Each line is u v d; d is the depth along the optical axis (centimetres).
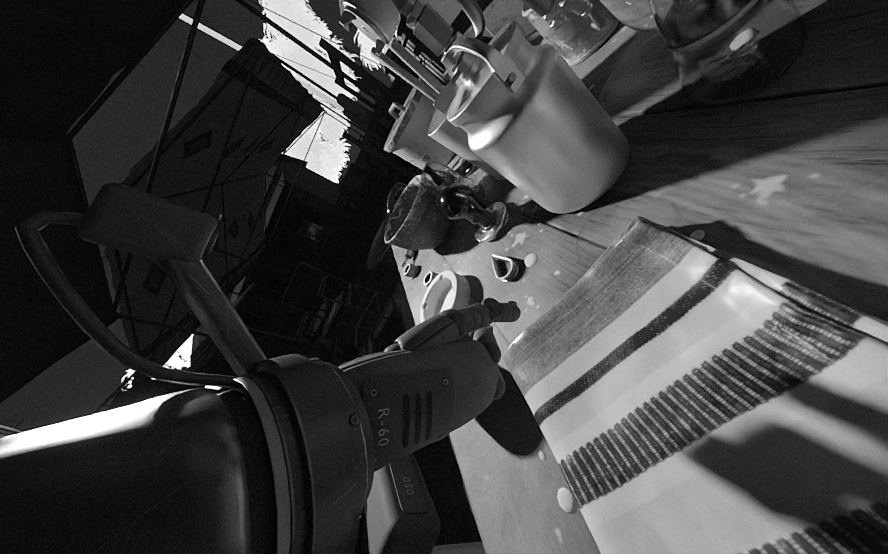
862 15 14.9
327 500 6.6
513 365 23.2
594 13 29.3
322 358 232.6
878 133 12.8
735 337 13.3
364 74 160.2
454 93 21.6
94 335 6.6
